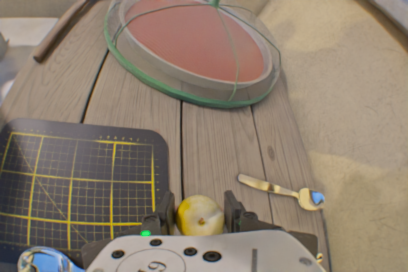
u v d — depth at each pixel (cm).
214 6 32.1
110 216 15.9
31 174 13.1
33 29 37.0
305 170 33.8
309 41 40.2
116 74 24.6
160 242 6.8
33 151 14.2
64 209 13.7
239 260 5.7
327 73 35.2
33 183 12.9
